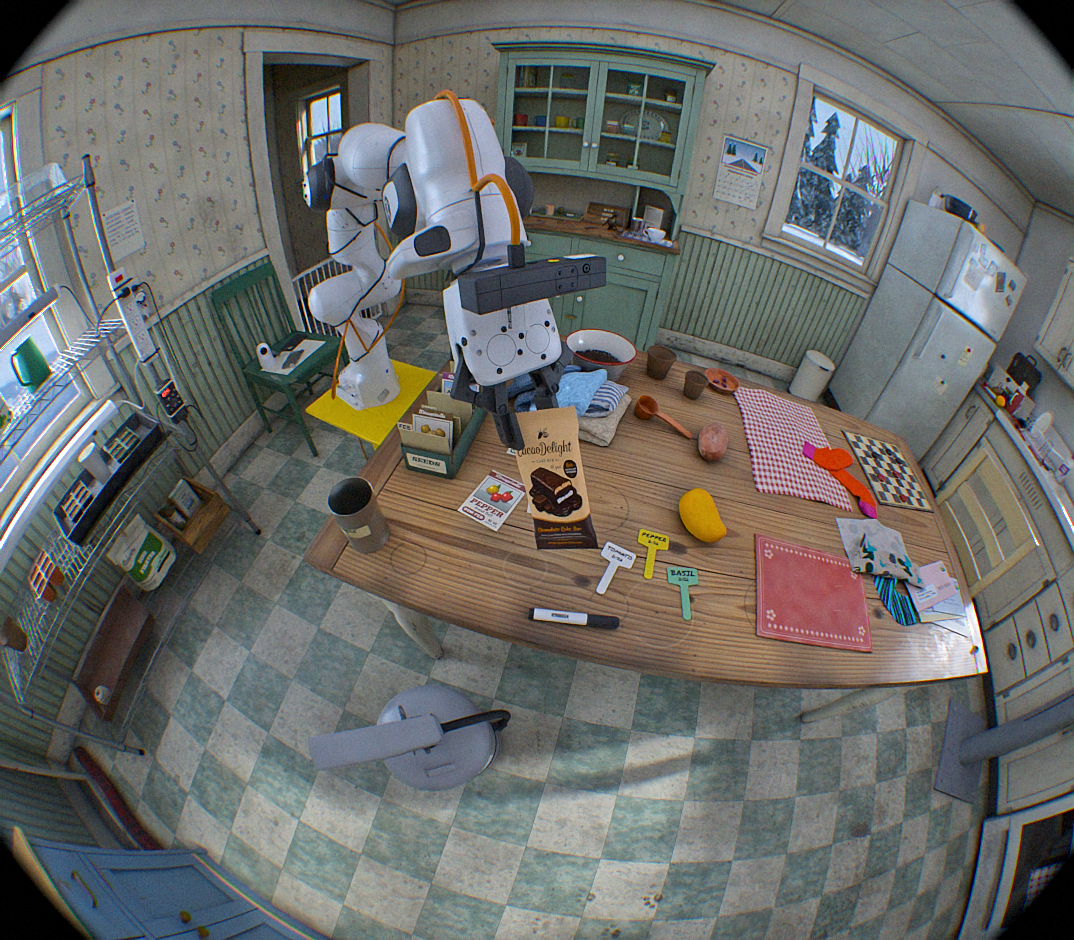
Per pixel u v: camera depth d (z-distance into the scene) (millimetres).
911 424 1717
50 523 542
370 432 949
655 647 506
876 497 744
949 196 876
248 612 1114
